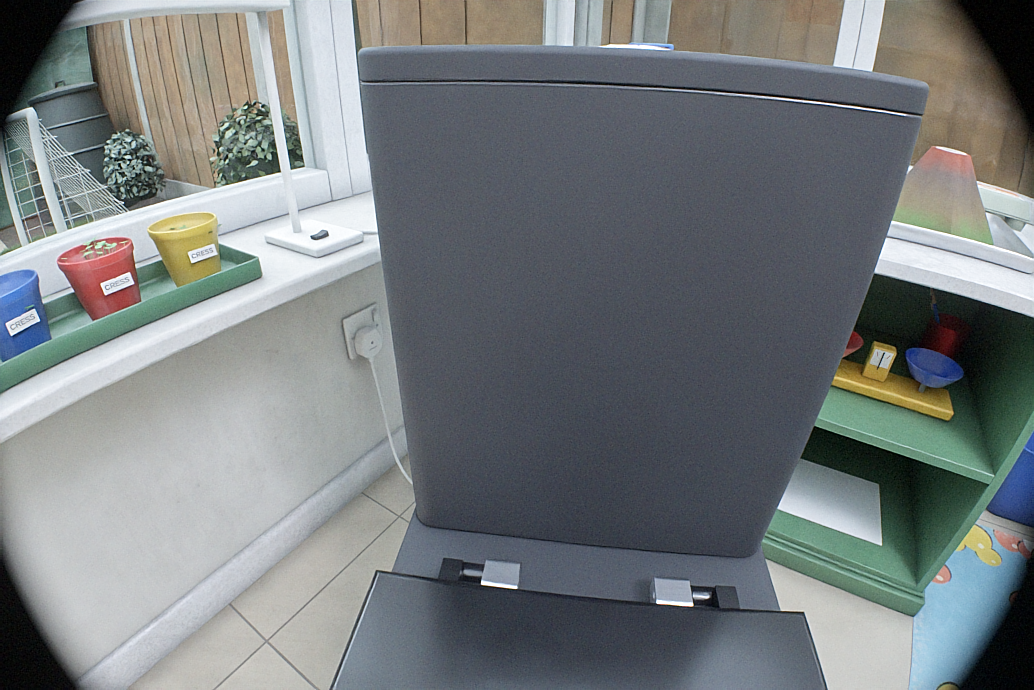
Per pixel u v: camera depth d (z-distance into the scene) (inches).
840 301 12.56
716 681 12.96
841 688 26.94
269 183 28.78
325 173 31.83
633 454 16.18
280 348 30.93
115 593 24.75
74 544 22.19
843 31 39.35
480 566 16.94
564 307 13.71
